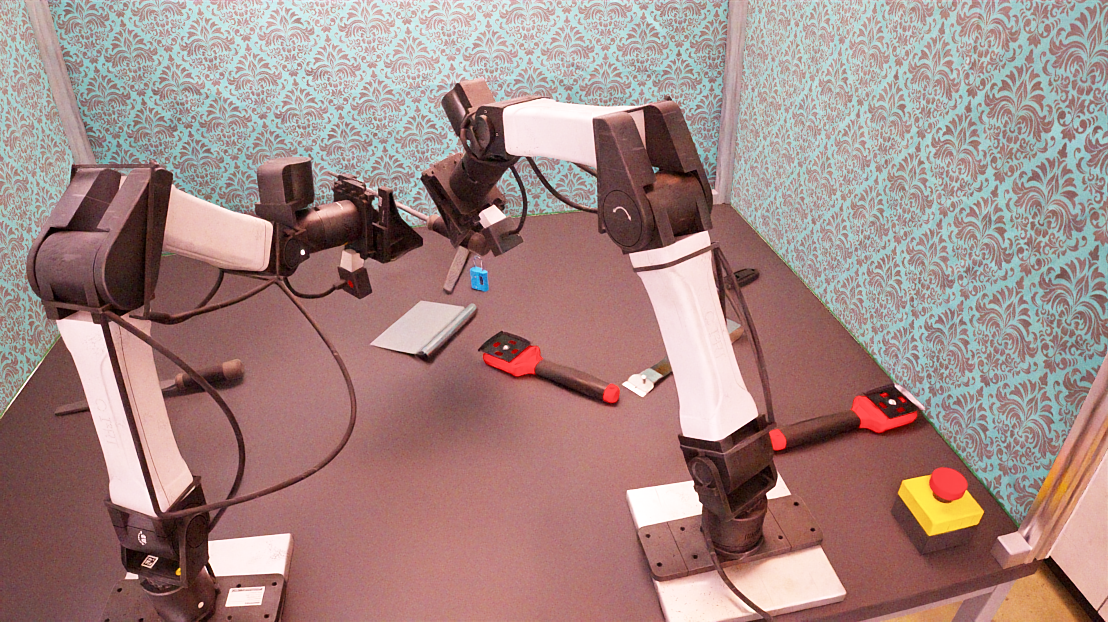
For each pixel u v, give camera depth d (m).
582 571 0.727
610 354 1.066
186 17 1.181
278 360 1.077
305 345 1.111
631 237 0.623
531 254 1.360
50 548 0.747
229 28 1.207
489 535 0.772
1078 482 0.633
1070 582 1.434
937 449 0.858
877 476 0.824
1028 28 0.641
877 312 1.007
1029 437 0.714
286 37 1.235
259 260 0.710
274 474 0.860
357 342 1.114
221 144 1.320
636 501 0.790
